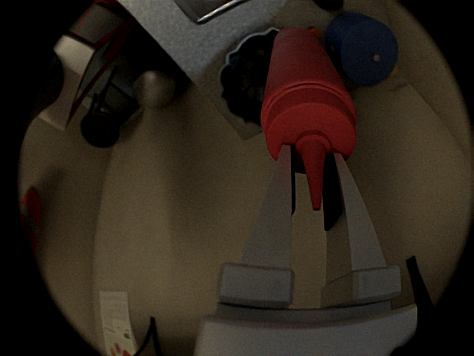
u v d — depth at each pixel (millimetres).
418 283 262
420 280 263
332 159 94
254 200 584
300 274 431
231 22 382
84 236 905
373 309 52
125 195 954
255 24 394
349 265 62
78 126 1091
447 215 298
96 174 1160
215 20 372
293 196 81
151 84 958
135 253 723
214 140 788
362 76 438
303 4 354
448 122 348
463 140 296
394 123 471
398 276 52
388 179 424
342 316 52
